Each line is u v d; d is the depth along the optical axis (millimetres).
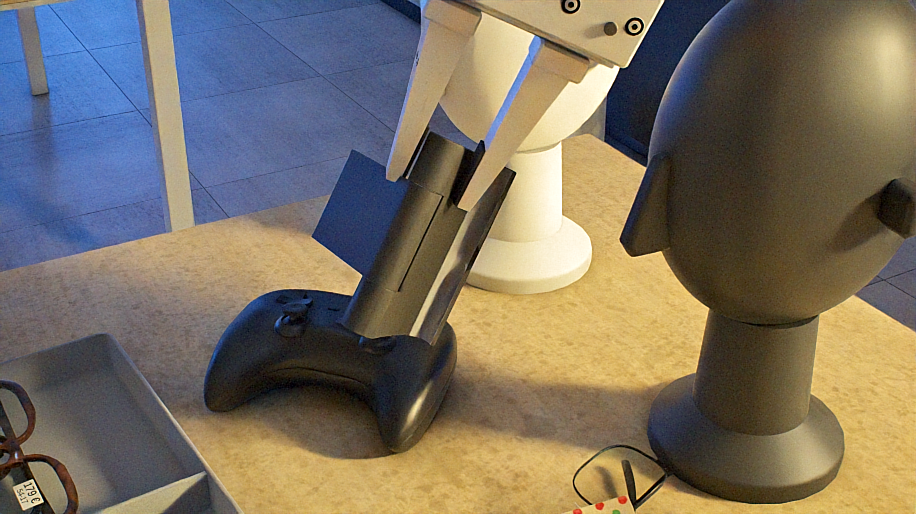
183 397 746
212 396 712
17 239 2784
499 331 815
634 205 594
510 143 545
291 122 3407
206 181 3064
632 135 3121
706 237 584
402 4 4273
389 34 4089
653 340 807
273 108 3498
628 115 3115
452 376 768
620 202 989
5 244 2763
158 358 784
